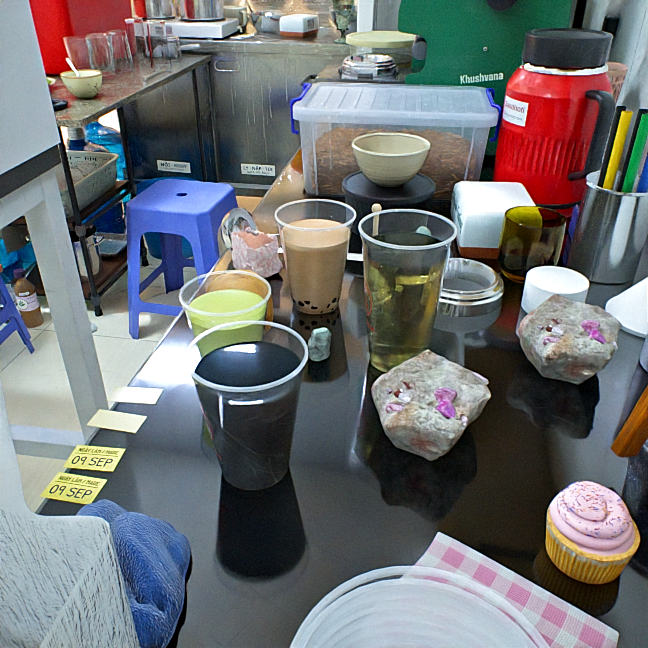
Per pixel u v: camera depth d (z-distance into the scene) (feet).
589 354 1.999
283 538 1.584
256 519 1.635
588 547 1.429
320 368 2.204
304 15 8.374
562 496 1.492
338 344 2.334
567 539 1.456
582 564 1.445
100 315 7.263
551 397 2.069
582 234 2.720
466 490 1.722
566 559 1.473
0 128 2.908
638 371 2.194
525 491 1.720
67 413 5.798
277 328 2.428
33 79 3.119
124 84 6.478
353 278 2.784
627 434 1.690
